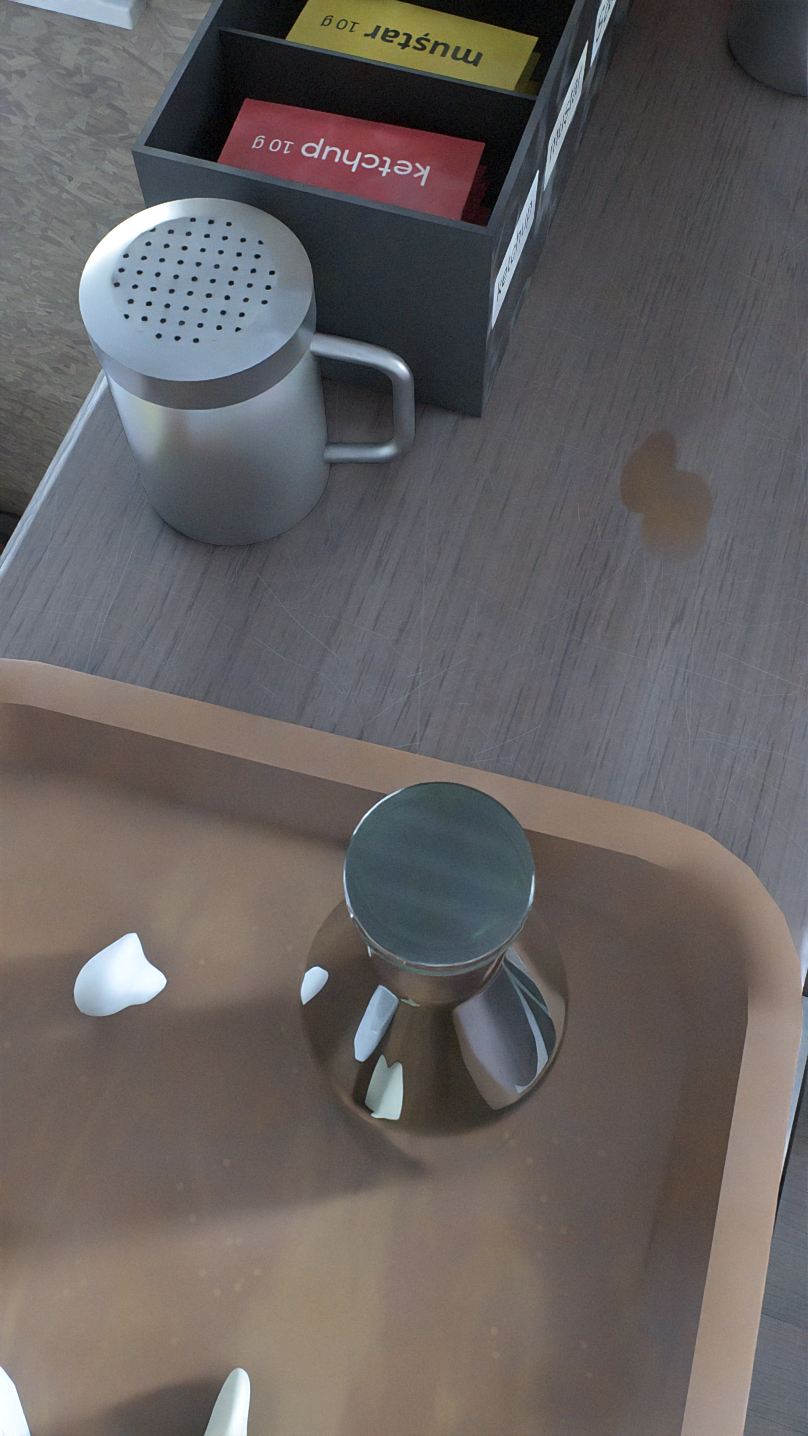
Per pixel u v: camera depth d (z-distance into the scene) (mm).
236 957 394
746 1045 364
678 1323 341
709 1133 361
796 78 533
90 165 1297
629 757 423
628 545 455
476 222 455
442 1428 343
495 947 395
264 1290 357
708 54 551
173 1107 377
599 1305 355
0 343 1648
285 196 407
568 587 448
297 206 410
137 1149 372
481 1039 384
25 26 1163
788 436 472
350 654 439
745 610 444
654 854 387
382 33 461
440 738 426
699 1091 370
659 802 416
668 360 487
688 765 421
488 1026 385
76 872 406
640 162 527
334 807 402
